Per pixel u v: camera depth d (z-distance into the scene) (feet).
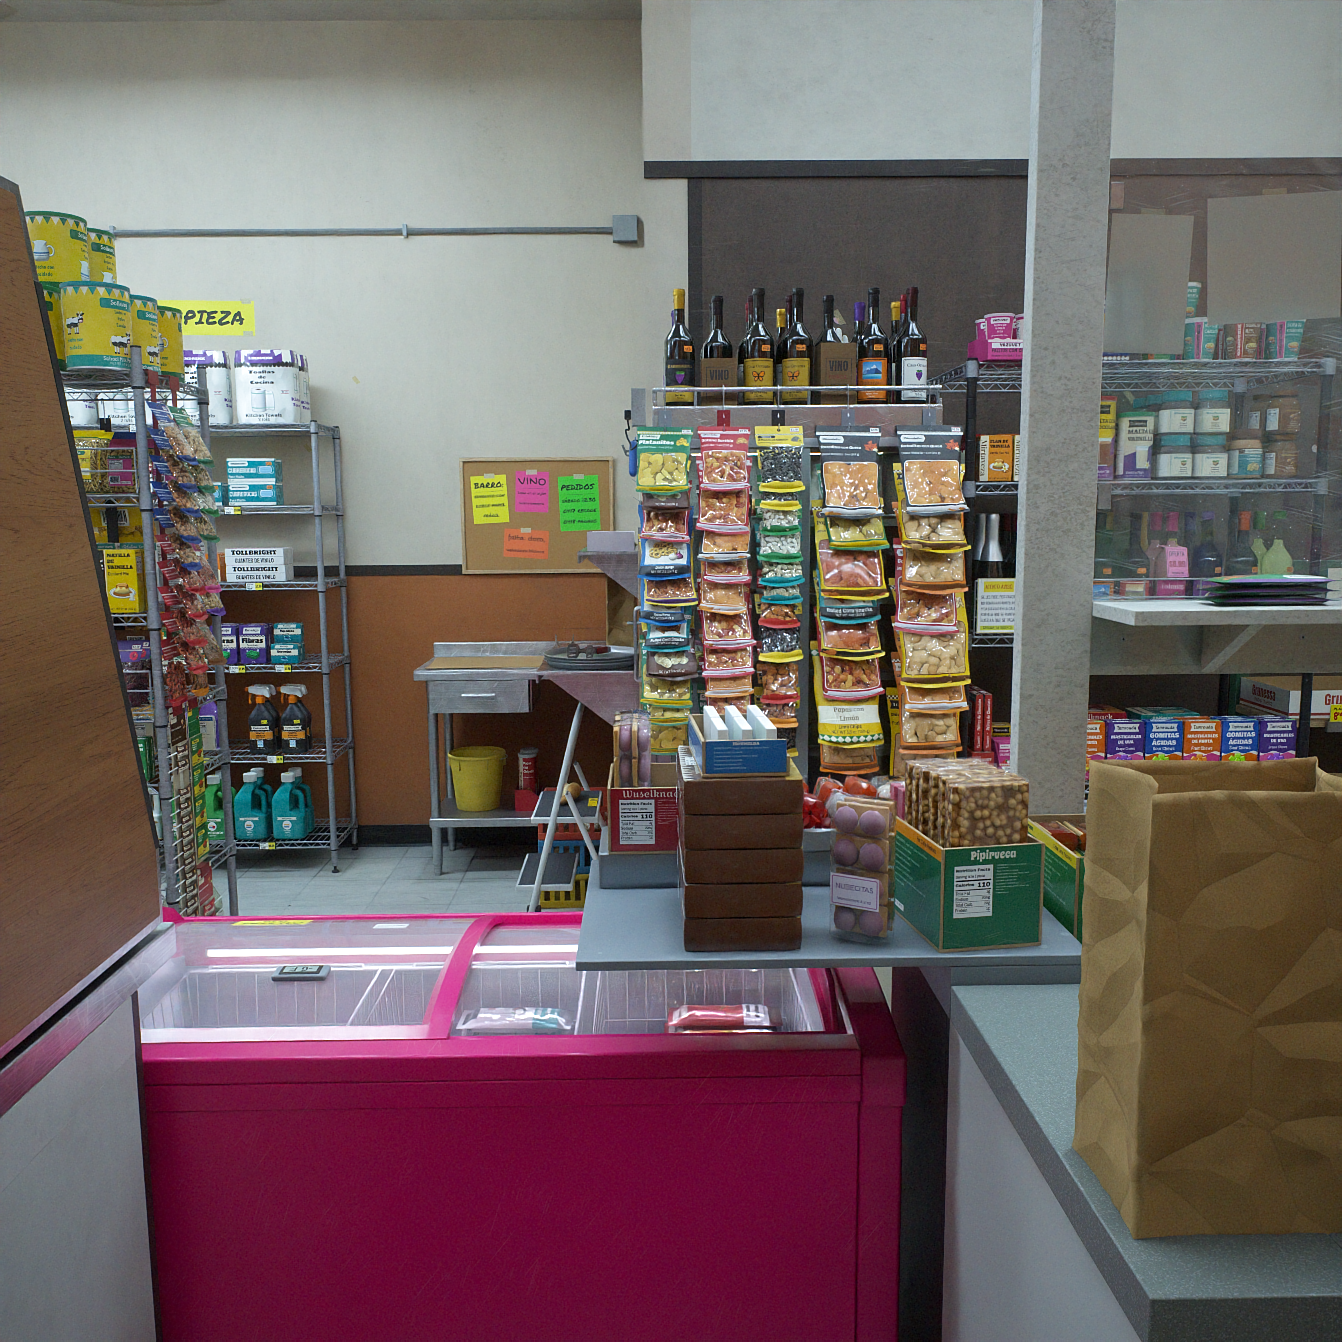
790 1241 4.630
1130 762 2.880
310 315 15.950
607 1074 4.519
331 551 16.382
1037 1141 3.171
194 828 10.383
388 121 15.627
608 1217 4.606
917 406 9.254
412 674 16.630
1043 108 4.579
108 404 14.923
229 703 16.651
